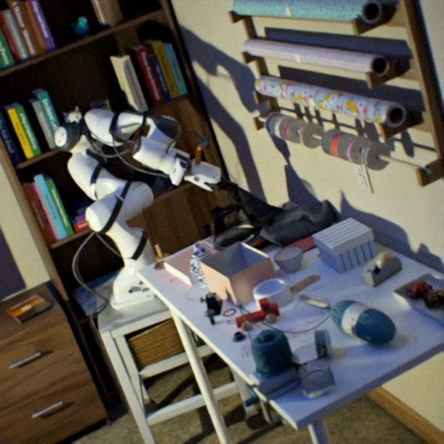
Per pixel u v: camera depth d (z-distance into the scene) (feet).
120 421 12.293
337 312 7.459
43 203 11.752
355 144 7.904
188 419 11.816
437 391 9.225
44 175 11.980
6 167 11.672
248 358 7.684
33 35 11.223
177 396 12.417
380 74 7.156
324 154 9.315
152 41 12.057
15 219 12.517
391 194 8.326
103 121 10.578
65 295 12.008
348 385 6.862
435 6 6.479
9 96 12.041
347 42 7.880
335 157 9.101
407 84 7.268
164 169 9.898
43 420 11.841
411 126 7.295
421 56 6.799
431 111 6.943
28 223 12.212
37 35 11.241
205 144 9.803
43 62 12.105
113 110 12.546
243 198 10.048
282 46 8.540
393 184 8.208
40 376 11.686
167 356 12.875
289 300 8.372
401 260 8.422
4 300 12.562
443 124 7.011
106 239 13.002
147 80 11.870
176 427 11.735
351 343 7.387
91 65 12.353
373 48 7.518
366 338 7.181
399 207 8.289
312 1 7.602
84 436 12.235
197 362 10.407
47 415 11.846
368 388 6.826
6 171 11.930
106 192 10.738
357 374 6.957
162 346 12.803
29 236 12.644
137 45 12.040
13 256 12.624
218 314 8.571
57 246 12.755
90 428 12.330
